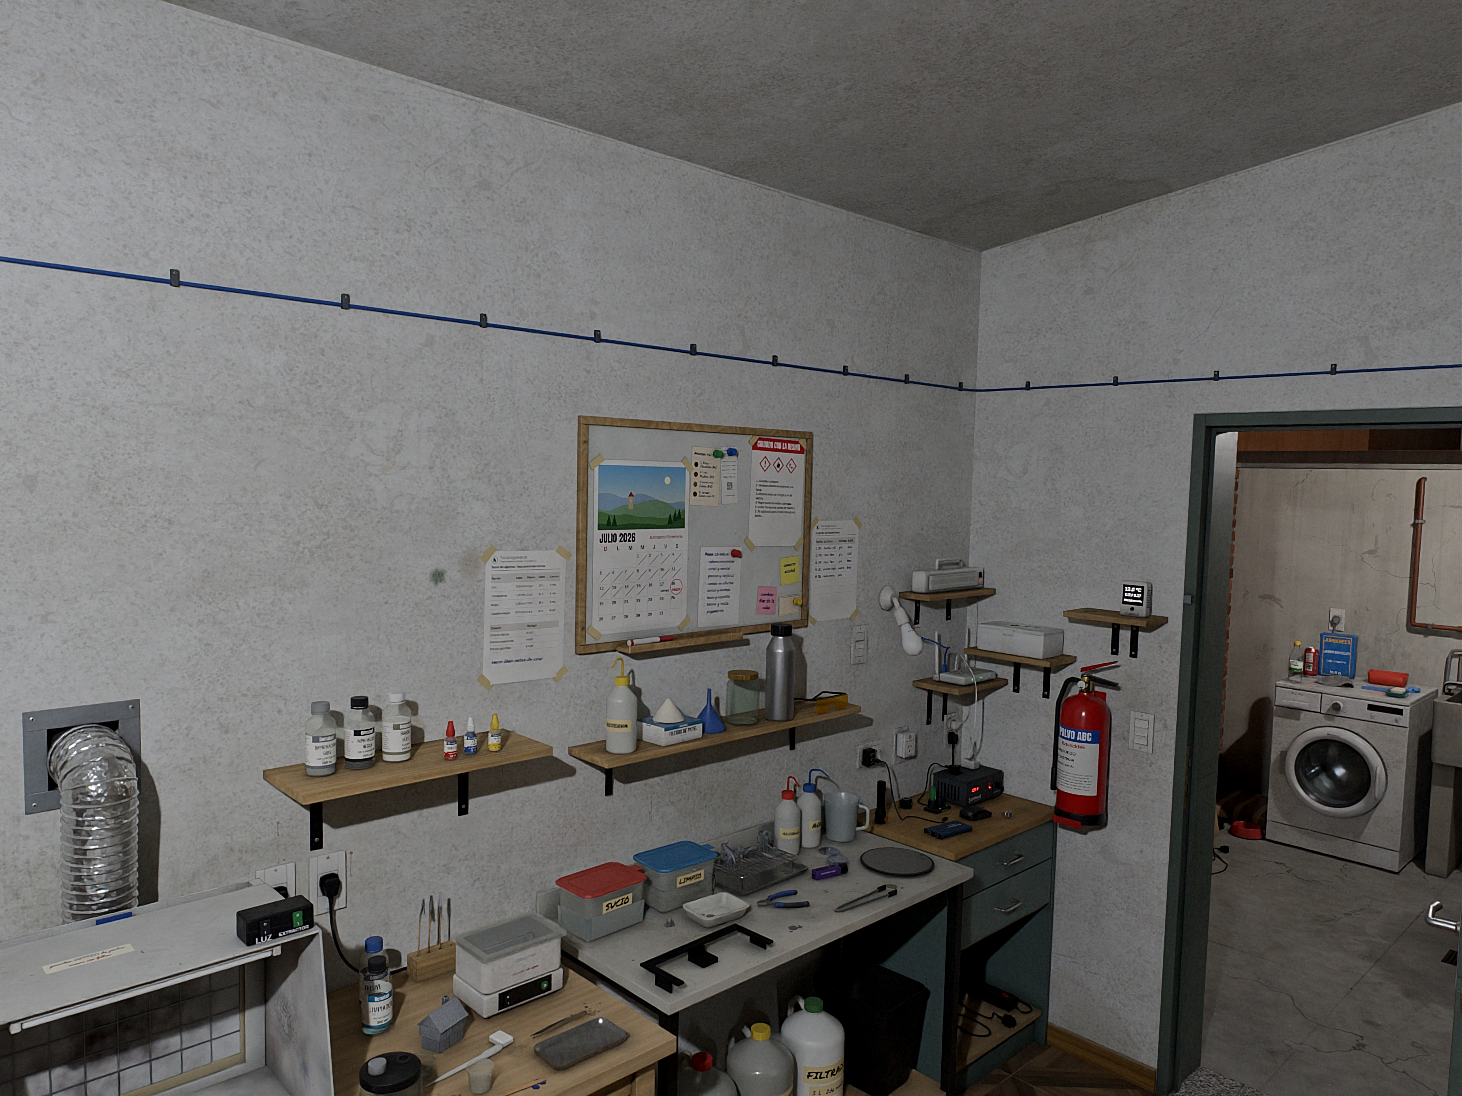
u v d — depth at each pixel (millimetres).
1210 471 2974
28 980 1399
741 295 2697
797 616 2919
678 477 2572
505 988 1956
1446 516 5229
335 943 2020
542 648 2339
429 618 2142
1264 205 2802
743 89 2176
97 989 1380
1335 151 2672
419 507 2109
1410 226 2556
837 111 2310
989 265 3432
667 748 2409
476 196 2149
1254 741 5944
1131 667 3119
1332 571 5618
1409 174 2554
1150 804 3090
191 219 1778
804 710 2835
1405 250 2566
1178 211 2971
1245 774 5986
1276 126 2552
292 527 1934
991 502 3456
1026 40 2043
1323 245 2700
